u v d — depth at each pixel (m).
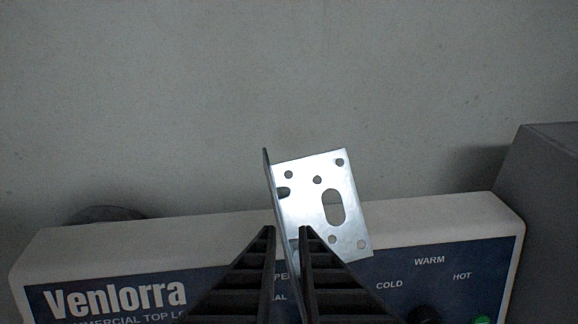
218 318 0.079
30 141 0.450
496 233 0.374
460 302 0.398
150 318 0.345
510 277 0.398
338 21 0.421
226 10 0.396
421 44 0.453
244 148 0.502
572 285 0.333
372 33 0.435
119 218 0.485
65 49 0.395
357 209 0.189
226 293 0.089
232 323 0.078
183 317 0.079
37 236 0.352
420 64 0.468
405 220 0.379
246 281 0.101
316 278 0.100
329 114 0.491
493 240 0.376
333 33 0.428
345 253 0.186
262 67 0.439
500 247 0.380
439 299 0.392
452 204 0.404
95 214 0.470
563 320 0.346
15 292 0.316
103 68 0.412
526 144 0.377
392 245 0.360
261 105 0.468
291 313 0.368
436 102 0.505
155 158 0.490
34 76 0.406
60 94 0.422
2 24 0.372
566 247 0.337
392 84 0.479
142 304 0.339
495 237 0.376
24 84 0.409
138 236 0.353
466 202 0.408
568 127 0.376
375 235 0.359
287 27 0.416
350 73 0.461
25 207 0.504
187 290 0.341
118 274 0.325
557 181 0.342
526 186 0.380
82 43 0.394
